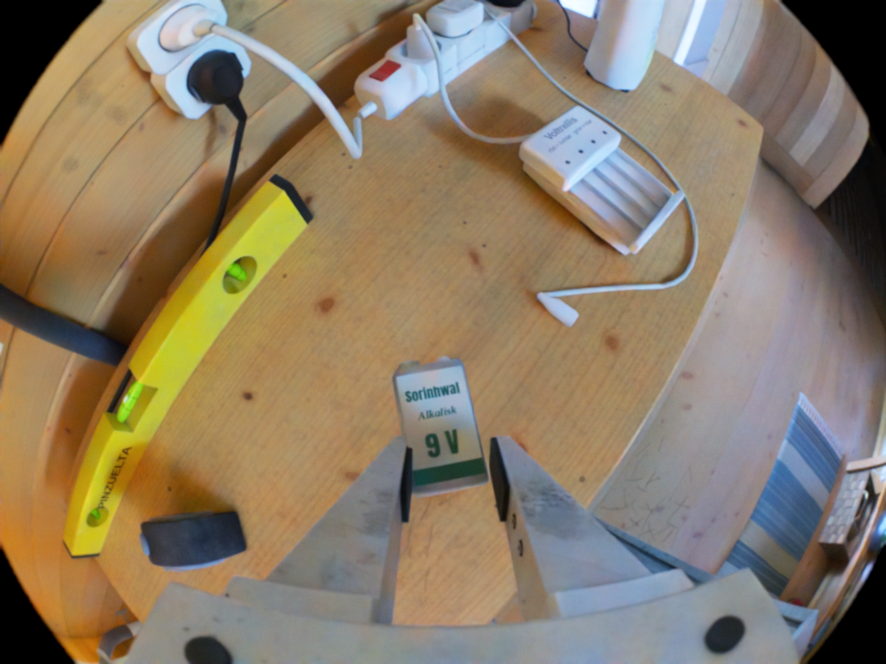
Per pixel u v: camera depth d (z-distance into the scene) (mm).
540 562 72
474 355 278
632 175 290
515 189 308
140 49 132
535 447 261
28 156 107
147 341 242
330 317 291
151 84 192
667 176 307
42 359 226
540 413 266
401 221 307
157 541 192
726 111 330
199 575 248
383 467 114
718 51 901
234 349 291
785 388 1019
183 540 199
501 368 275
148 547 193
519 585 86
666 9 886
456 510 254
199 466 270
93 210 218
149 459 273
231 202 364
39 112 84
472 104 335
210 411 280
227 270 270
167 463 271
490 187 310
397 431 269
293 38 274
